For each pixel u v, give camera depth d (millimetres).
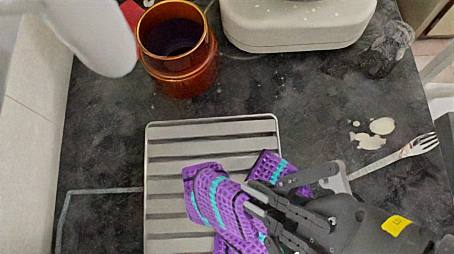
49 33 486
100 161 491
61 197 468
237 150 477
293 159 494
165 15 476
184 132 487
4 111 372
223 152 476
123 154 495
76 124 513
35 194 419
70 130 509
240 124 492
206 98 532
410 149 496
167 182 458
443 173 484
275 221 282
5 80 109
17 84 401
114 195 471
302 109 525
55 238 445
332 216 246
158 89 538
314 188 477
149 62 449
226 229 358
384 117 520
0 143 361
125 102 529
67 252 438
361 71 552
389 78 547
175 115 521
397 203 468
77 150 497
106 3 84
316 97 533
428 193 473
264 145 480
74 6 75
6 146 371
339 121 518
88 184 477
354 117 520
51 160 467
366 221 220
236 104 528
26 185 402
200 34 532
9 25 112
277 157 470
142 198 470
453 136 1039
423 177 482
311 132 511
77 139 504
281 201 280
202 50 442
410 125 515
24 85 416
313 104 529
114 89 538
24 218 390
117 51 99
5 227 353
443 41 1557
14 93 394
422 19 1416
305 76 548
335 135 509
